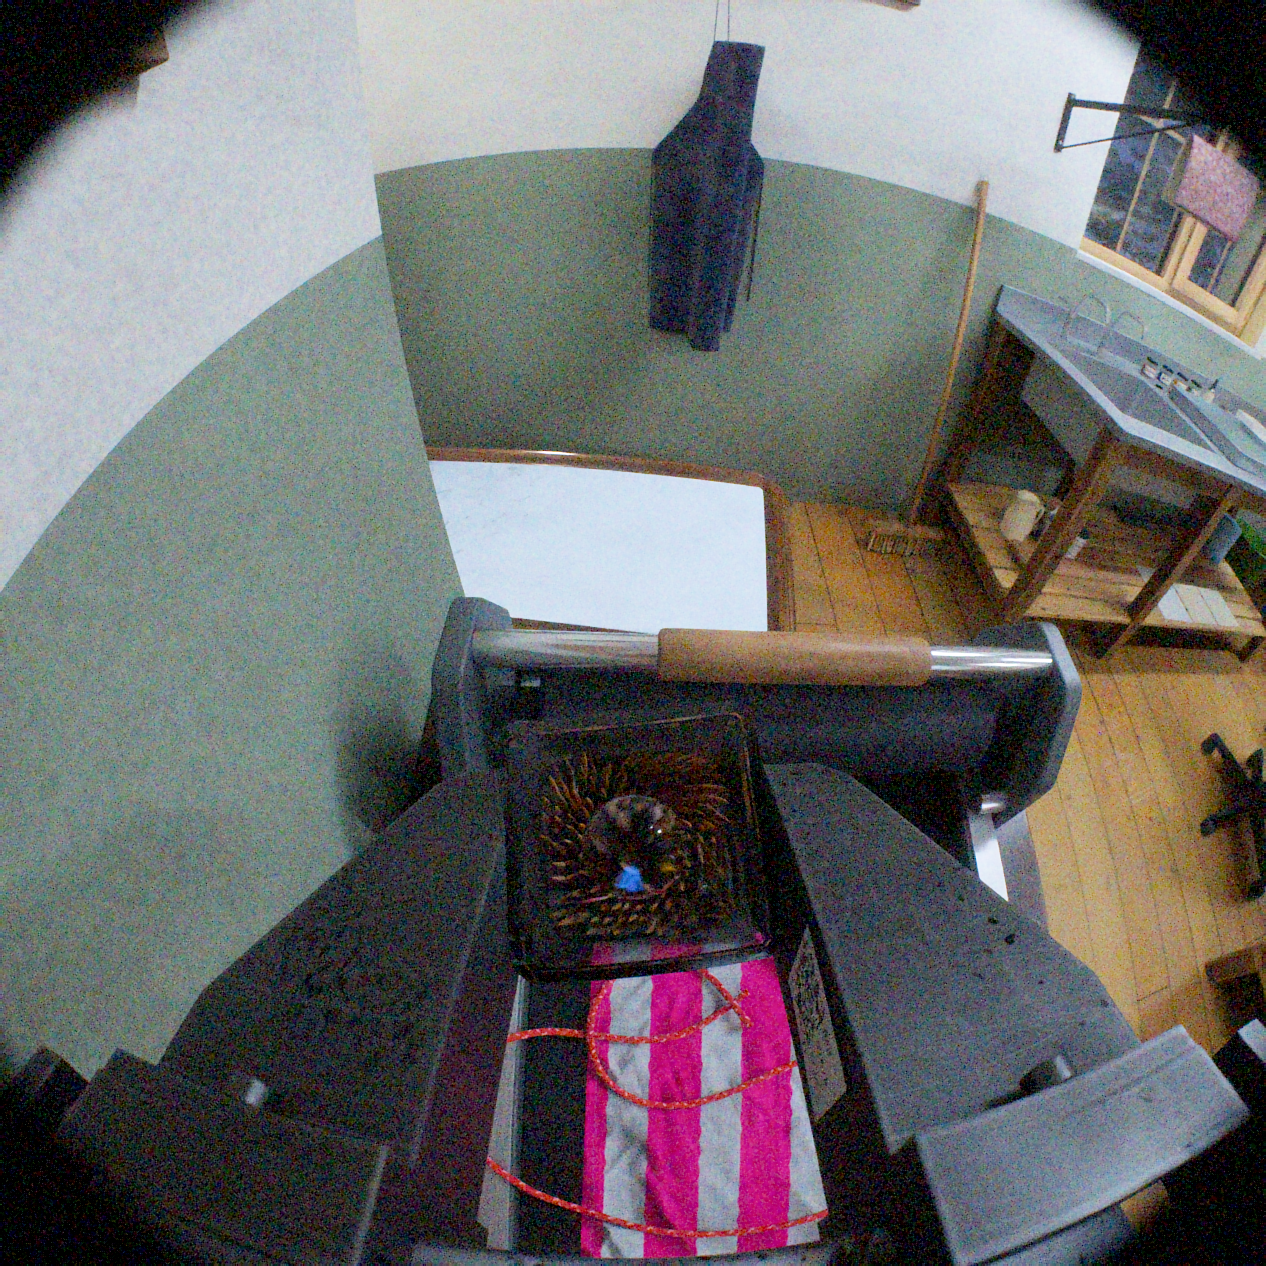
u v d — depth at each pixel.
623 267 1.334
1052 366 1.079
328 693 0.345
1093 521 1.724
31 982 0.086
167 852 0.177
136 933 0.146
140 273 0.129
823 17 0.700
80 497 0.129
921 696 0.338
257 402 0.236
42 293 0.087
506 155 1.053
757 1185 0.232
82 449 0.126
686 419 1.736
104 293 0.114
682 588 1.150
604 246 1.283
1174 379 1.210
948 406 1.601
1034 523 1.566
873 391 1.598
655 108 0.956
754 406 1.683
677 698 0.336
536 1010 0.312
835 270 1.293
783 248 1.259
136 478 0.159
